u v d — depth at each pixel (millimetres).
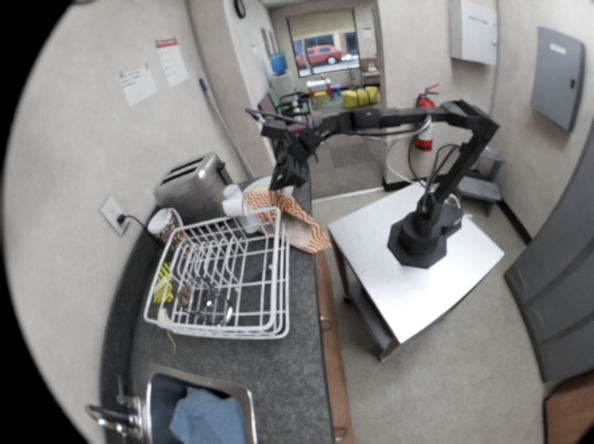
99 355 182
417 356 947
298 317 381
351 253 657
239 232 571
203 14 696
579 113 476
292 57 4189
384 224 719
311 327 363
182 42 685
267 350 335
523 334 802
